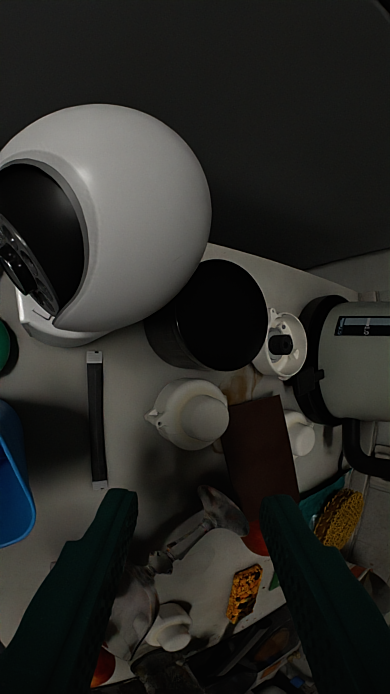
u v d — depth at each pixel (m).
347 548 0.394
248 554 0.285
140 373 0.213
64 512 0.181
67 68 0.081
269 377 0.286
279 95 0.111
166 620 0.200
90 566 0.052
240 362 0.189
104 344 0.198
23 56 0.062
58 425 0.181
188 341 0.167
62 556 0.053
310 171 0.192
